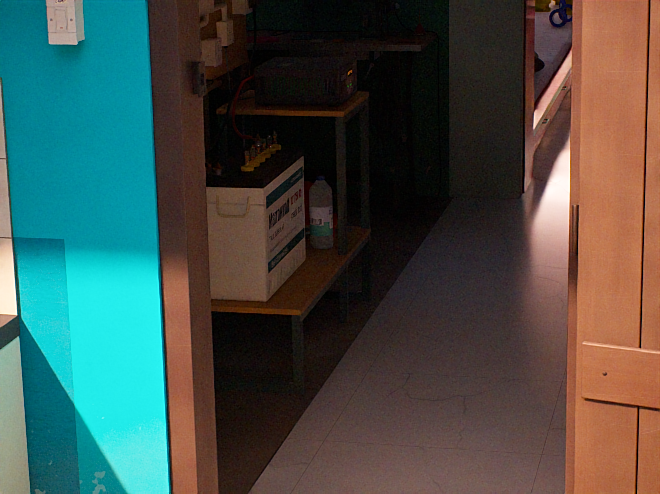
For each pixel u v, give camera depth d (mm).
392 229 7021
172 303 3053
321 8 7509
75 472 3176
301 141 7687
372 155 7626
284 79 5532
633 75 2687
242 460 4520
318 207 5610
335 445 4614
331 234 5652
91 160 3008
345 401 4960
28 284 3099
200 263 3100
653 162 2706
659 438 2814
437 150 7551
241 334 5630
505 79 7400
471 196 7569
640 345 2798
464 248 6687
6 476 3088
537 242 6755
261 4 7567
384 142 7598
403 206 7432
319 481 4365
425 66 7467
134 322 3069
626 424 2836
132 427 3124
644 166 2717
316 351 5433
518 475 4376
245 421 4813
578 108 2795
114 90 2964
